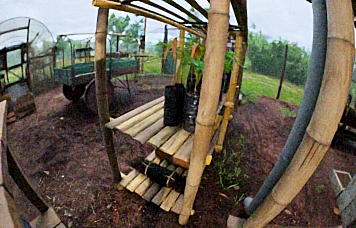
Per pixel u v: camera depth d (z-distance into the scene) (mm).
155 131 662
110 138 732
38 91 2789
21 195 468
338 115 216
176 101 656
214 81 373
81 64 2233
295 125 424
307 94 364
